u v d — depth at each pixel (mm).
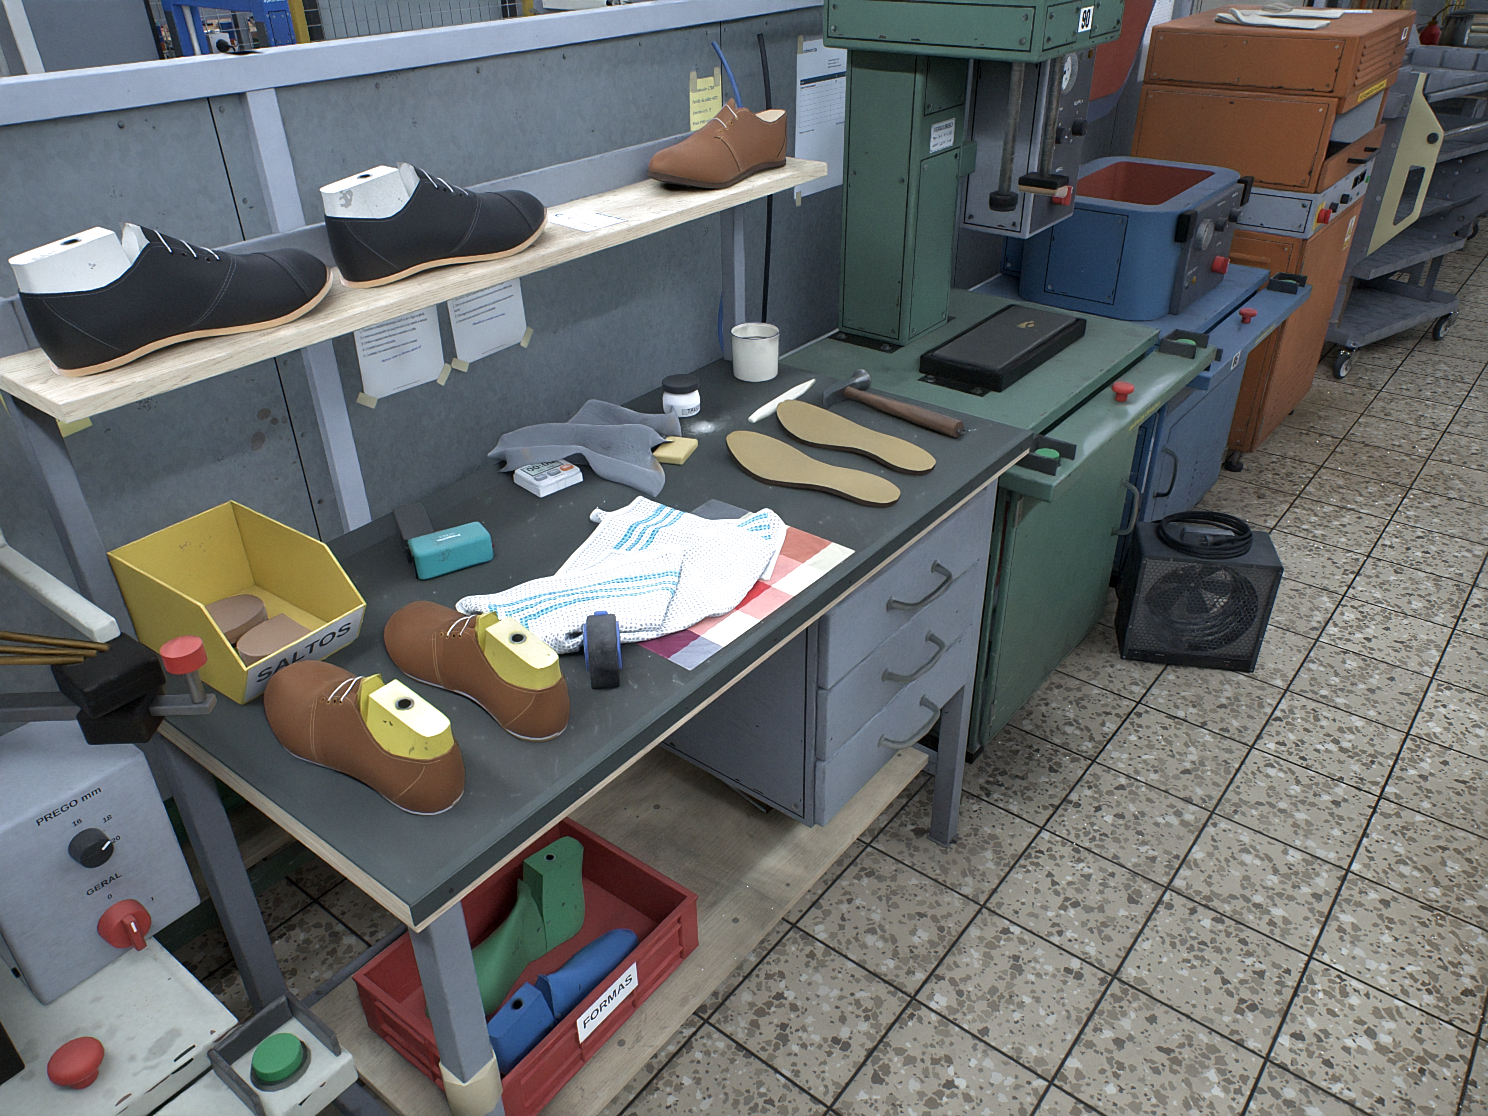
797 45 2196
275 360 1532
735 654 1258
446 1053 1158
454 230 1302
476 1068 1170
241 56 1355
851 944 1990
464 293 1292
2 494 1317
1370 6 4622
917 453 1669
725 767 1758
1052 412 2015
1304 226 3095
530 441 1724
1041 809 2269
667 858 1891
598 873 1807
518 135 1735
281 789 1083
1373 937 1991
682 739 1800
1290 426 3803
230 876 1468
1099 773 2357
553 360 1944
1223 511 3311
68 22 3538
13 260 994
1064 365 2194
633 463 1667
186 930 1812
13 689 1399
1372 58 2986
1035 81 2158
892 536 1478
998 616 2159
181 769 1359
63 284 1008
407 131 1582
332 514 1685
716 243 2192
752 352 1909
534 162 1776
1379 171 3857
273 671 1188
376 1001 1554
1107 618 2846
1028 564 2178
